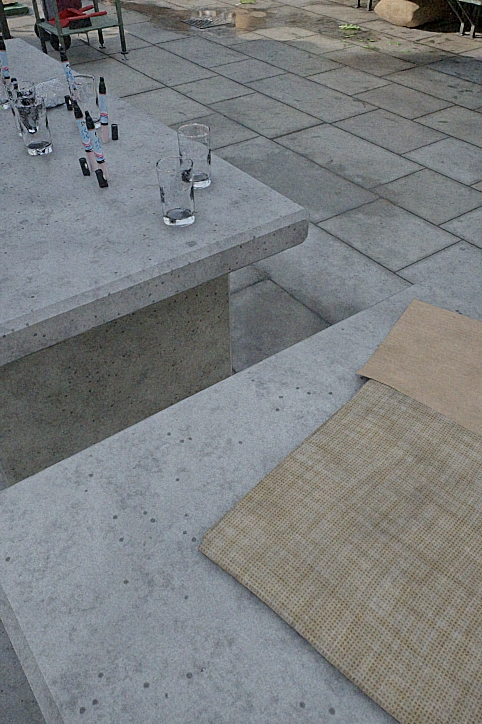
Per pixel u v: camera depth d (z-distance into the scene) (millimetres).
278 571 533
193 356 1296
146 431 680
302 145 3227
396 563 537
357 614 504
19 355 859
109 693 477
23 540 579
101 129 1259
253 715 465
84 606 530
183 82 3997
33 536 582
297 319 2119
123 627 516
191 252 959
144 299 940
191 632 512
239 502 590
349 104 3675
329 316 2130
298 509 581
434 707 453
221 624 517
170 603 531
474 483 605
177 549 570
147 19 5230
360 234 2542
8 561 562
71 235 998
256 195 1097
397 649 484
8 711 1198
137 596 536
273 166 3037
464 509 581
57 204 1077
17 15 5366
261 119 3504
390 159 3089
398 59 4336
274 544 553
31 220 1035
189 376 1324
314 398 716
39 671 491
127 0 5769
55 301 862
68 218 1040
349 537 557
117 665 493
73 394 1150
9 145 1271
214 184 1131
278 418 693
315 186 2872
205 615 523
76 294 875
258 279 2302
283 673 488
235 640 507
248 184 1130
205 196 1096
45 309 853
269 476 613
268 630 513
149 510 603
